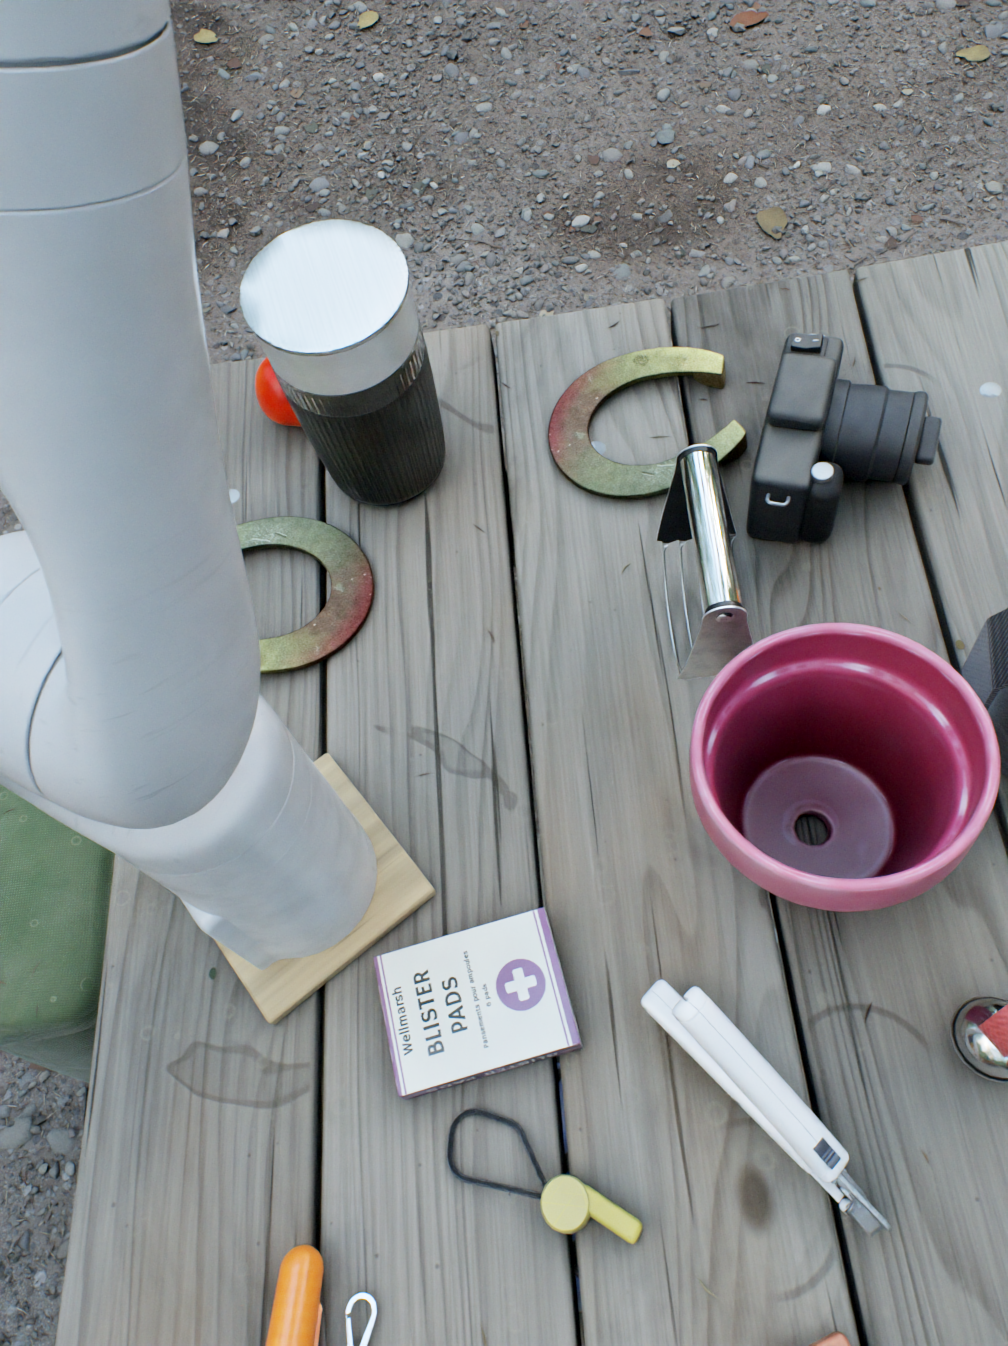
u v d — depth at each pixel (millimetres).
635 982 667
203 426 373
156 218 317
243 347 1964
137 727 402
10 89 277
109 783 410
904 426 739
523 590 790
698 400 841
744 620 642
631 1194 622
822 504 728
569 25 2200
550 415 851
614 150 2051
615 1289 606
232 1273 631
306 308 688
